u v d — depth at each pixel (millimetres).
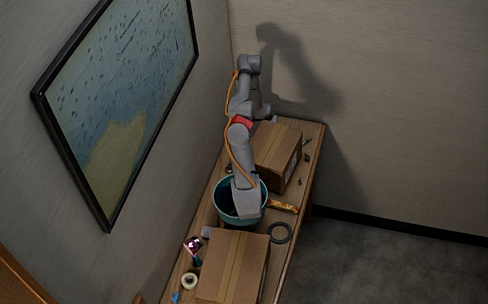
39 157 866
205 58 1637
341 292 2369
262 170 1801
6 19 699
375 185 2305
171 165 1531
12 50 732
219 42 1744
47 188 908
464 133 1864
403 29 1592
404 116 1905
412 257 2443
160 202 1499
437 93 1757
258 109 1930
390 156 2115
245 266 1579
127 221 1293
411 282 2359
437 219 2366
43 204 903
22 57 761
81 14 900
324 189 2452
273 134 1861
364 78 1822
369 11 1583
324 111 2027
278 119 2103
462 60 1602
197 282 1672
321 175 2370
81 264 1086
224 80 1894
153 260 1528
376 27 1624
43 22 794
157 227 1512
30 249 880
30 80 796
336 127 2079
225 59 1853
